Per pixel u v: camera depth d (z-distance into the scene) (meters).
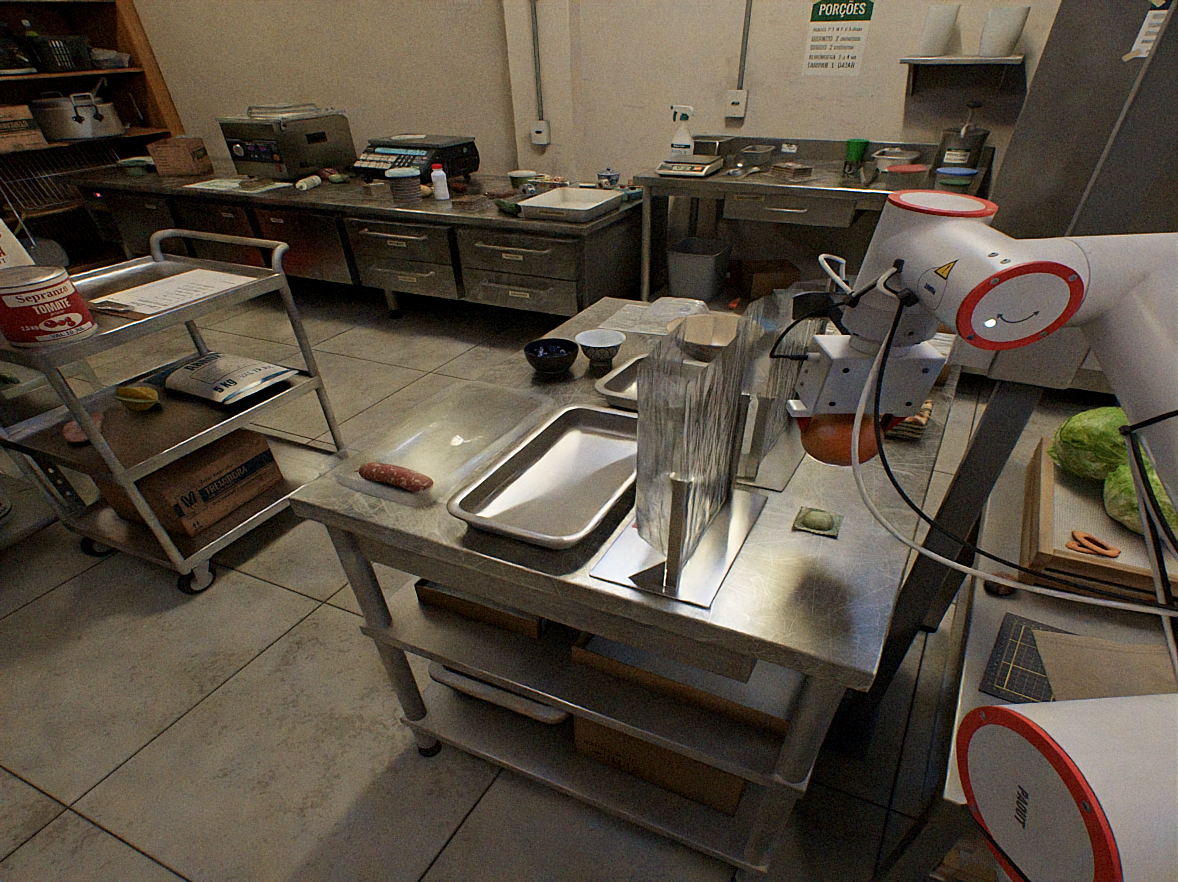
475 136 3.566
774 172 2.650
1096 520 1.106
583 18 2.992
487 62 3.292
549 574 0.771
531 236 2.708
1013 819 0.365
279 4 3.552
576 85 3.135
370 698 1.548
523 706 1.238
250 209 3.285
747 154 2.824
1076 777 0.316
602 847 1.256
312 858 1.252
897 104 2.714
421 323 3.483
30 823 1.321
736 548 0.796
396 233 2.963
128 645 1.699
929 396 1.106
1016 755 0.358
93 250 4.429
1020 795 0.357
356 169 3.360
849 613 0.710
